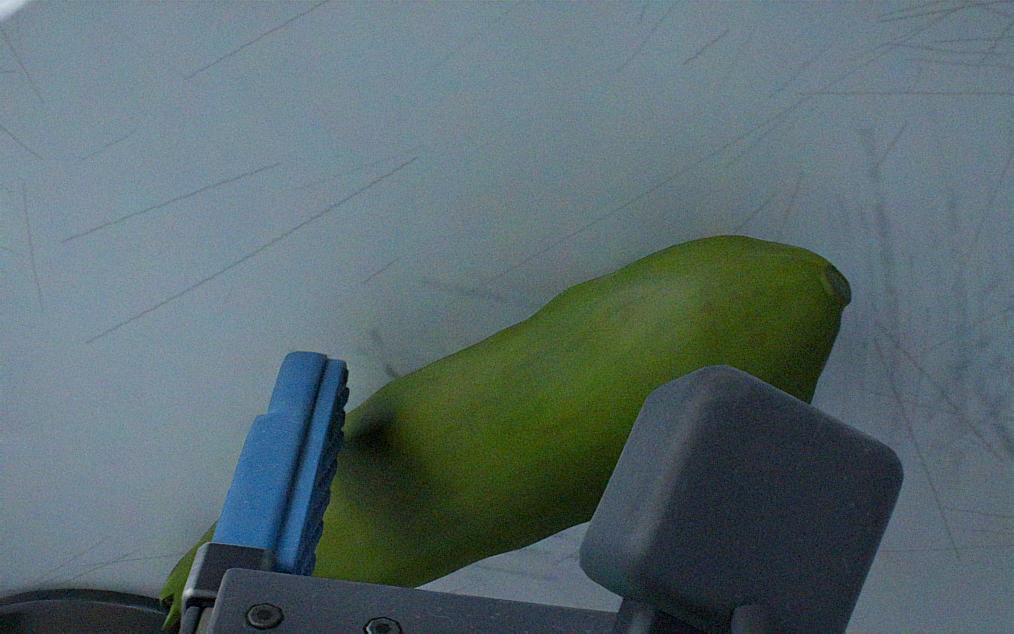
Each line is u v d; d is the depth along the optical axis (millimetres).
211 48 232
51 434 305
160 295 271
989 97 212
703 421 113
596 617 181
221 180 250
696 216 236
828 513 113
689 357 205
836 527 113
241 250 260
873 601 290
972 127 216
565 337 220
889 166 223
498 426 228
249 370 280
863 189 226
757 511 112
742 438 113
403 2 220
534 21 218
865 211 229
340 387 239
